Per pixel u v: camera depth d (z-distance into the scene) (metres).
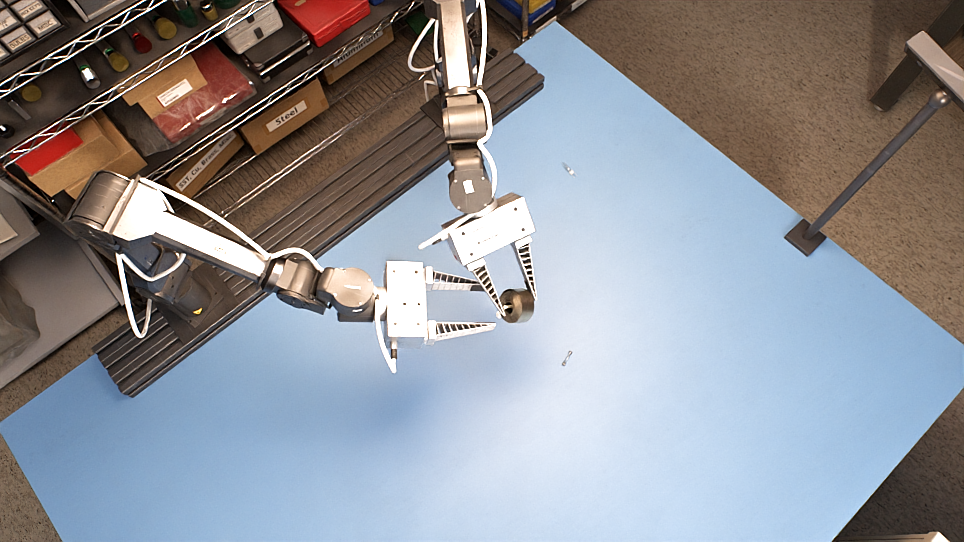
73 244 2.225
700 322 1.235
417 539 1.097
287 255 1.271
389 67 2.605
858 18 2.637
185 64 1.773
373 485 1.134
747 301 1.249
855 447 1.136
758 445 1.142
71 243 2.227
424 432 1.167
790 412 1.163
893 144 0.988
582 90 1.460
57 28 1.405
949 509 1.894
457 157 0.846
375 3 2.027
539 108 1.443
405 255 1.309
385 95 2.549
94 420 1.193
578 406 1.178
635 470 1.131
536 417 1.172
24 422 1.195
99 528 1.118
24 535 1.937
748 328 1.228
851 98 2.481
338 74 2.324
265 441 1.169
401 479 1.136
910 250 2.223
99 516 1.126
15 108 1.478
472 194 0.850
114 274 2.273
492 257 1.302
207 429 1.181
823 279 1.263
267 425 1.180
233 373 1.221
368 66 2.610
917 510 1.895
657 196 1.346
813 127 2.434
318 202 1.317
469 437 1.162
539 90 1.457
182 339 1.202
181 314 1.217
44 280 2.174
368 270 1.298
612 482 1.124
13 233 1.855
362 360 1.224
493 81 1.426
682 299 1.254
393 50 2.387
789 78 2.527
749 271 1.274
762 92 2.504
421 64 2.606
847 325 1.224
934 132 2.410
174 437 1.177
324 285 0.866
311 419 1.182
